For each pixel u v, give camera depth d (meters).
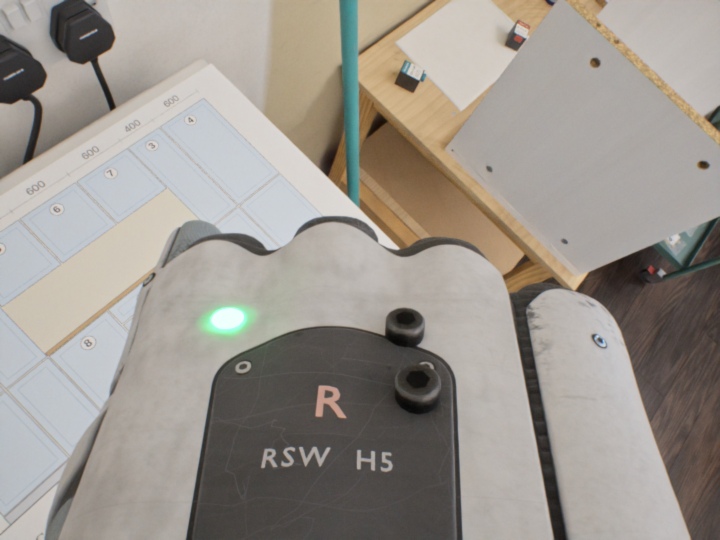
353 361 0.059
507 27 1.113
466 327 0.066
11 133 0.483
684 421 1.618
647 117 0.643
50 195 0.422
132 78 0.556
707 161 0.628
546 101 0.733
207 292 0.072
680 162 0.653
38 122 0.466
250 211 0.462
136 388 0.059
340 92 1.111
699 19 1.018
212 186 0.460
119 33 0.492
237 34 0.646
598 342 0.066
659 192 0.705
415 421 0.053
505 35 1.103
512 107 0.784
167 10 0.518
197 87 0.487
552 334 0.066
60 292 0.401
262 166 0.478
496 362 0.061
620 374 0.064
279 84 0.849
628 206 0.758
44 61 0.439
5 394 0.370
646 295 1.734
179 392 0.057
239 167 0.472
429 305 0.069
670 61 1.111
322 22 0.798
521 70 0.726
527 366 0.064
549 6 1.169
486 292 0.072
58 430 0.372
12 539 0.346
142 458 0.050
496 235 1.448
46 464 0.364
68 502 0.057
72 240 0.415
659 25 1.077
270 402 0.055
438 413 0.054
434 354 0.062
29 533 0.349
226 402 0.056
